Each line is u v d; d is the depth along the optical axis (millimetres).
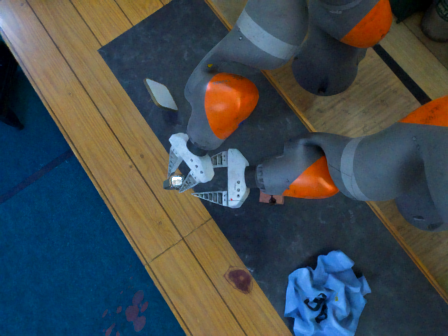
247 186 992
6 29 1457
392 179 696
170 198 1268
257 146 1280
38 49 1427
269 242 1211
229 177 1006
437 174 587
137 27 1412
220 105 818
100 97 1366
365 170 715
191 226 1243
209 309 1184
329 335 1134
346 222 1205
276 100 1309
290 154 923
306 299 1136
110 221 2232
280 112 1299
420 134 627
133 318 2107
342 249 1189
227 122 842
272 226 1221
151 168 1295
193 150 958
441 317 1126
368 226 1197
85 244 2215
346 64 1226
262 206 1237
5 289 2197
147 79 1238
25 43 1437
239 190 989
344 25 942
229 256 1213
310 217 1217
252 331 1161
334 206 1219
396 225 1263
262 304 1175
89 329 2113
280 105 1304
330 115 1360
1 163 2363
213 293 1193
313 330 1085
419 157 655
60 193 2292
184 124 1317
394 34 2336
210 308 1185
